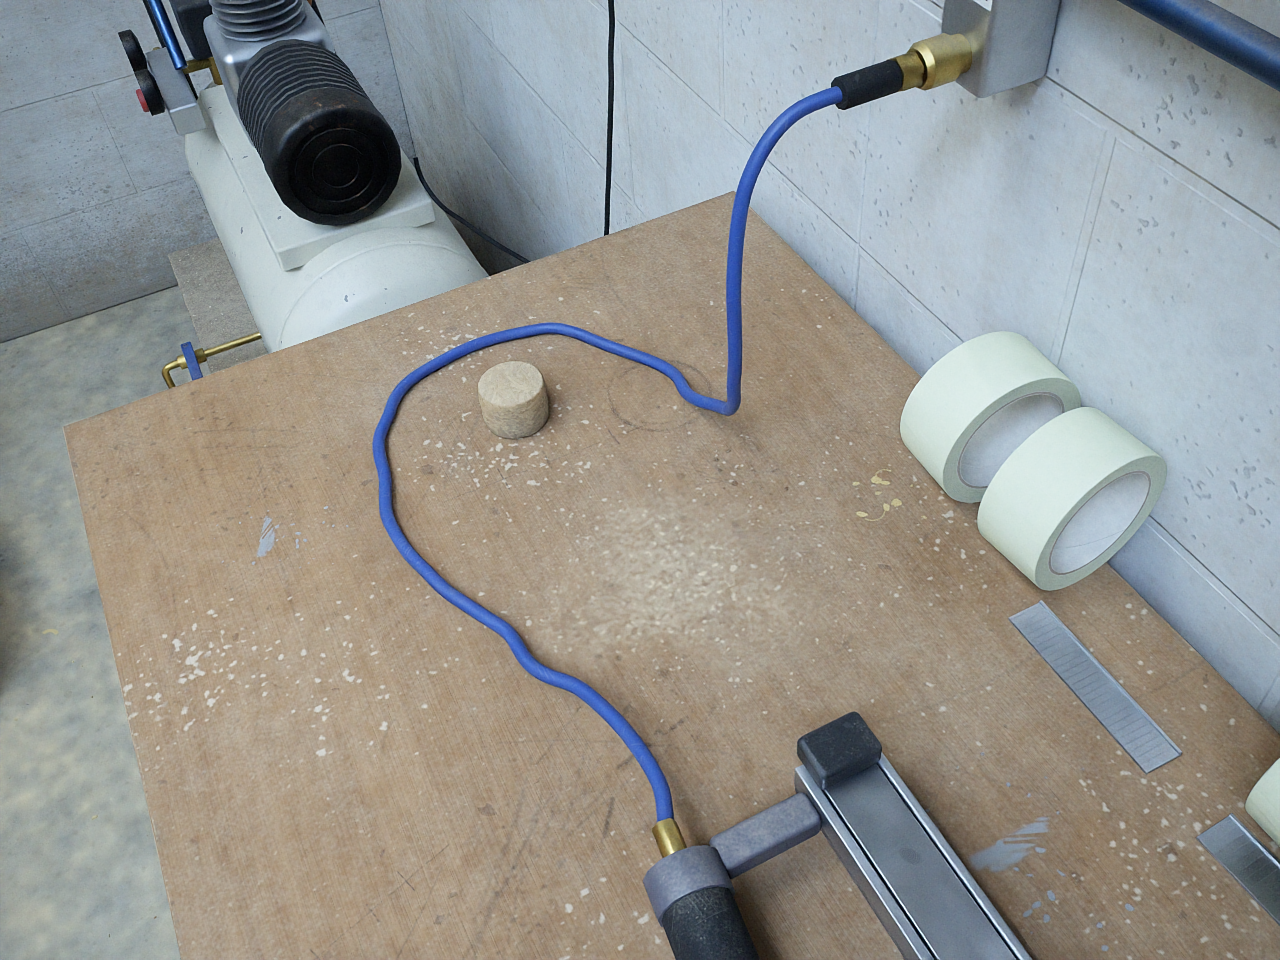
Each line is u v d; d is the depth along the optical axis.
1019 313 0.794
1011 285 0.791
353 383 0.921
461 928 0.625
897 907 0.571
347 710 0.721
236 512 0.838
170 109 1.596
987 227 0.791
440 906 0.634
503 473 0.845
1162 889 0.614
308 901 0.641
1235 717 0.677
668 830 0.613
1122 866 0.624
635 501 0.819
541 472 0.843
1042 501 0.684
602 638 0.744
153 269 2.436
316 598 0.781
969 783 0.661
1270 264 0.590
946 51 0.652
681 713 0.704
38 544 2.020
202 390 0.928
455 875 0.645
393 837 0.663
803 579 0.764
